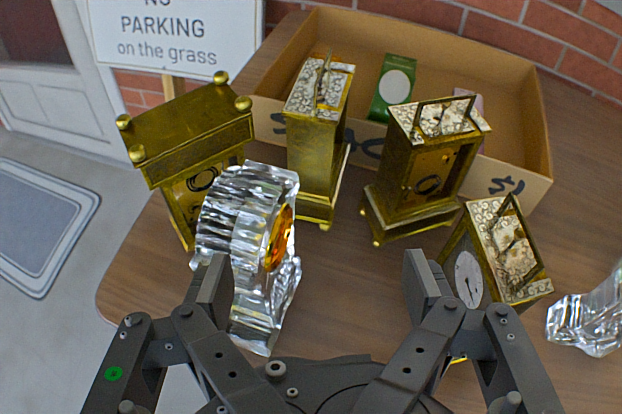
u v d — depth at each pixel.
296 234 0.403
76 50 0.965
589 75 0.571
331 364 0.112
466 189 0.420
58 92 1.181
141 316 0.130
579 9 0.483
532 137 0.446
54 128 1.399
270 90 0.467
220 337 0.115
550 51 0.577
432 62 0.557
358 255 0.390
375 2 0.643
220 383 0.098
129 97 1.093
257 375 0.101
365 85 0.530
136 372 0.110
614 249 0.392
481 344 0.126
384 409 0.086
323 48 0.581
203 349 0.110
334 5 0.676
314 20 0.547
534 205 0.397
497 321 0.121
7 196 1.328
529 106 0.479
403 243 0.398
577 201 0.433
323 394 0.102
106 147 1.363
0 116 1.481
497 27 0.590
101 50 0.799
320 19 0.561
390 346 0.339
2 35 0.995
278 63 0.463
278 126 0.442
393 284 0.373
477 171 0.392
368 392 0.092
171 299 0.360
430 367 0.100
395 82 0.480
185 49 0.739
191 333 0.123
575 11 0.490
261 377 0.108
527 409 0.086
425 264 0.157
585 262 0.383
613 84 0.556
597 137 0.506
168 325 0.134
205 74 0.771
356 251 0.393
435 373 0.113
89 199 1.322
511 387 0.098
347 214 0.417
